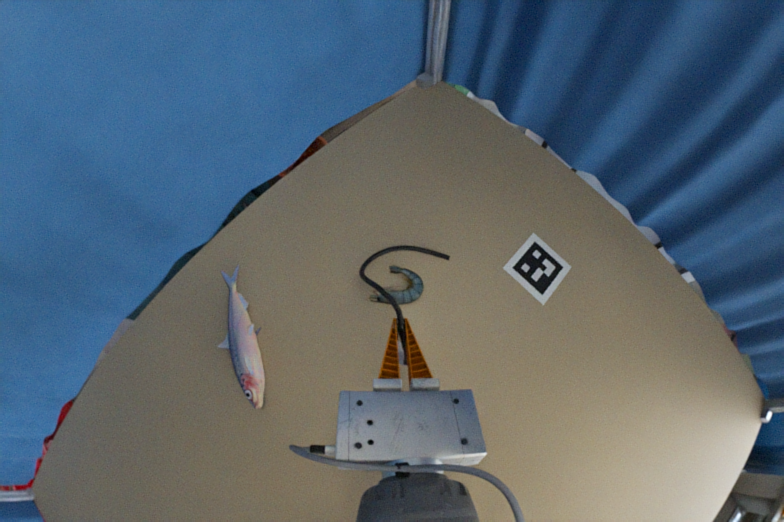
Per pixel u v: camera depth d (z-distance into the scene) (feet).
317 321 1.488
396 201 1.739
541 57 1.422
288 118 1.579
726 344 1.359
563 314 1.497
